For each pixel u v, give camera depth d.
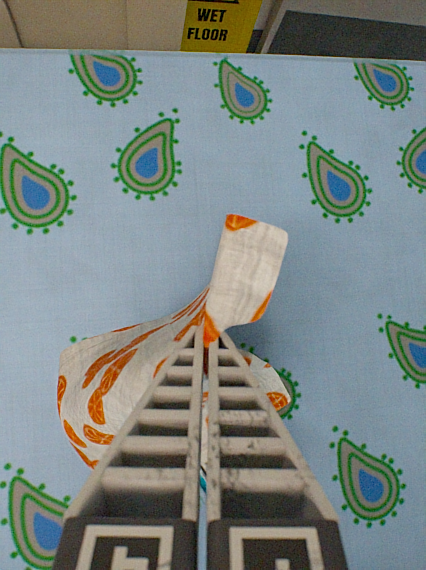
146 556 0.087
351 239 0.408
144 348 0.238
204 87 0.403
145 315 0.369
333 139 0.417
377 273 0.408
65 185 0.372
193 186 0.390
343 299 0.399
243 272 0.165
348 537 0.374
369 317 0.401
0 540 0.331
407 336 0.405
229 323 0.162
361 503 0.379
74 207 0.371
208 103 0.402
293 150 0.409
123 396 0.223
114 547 0.089
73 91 0.383
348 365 0.392
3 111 0.371
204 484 0.306
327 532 0.092
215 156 0.396
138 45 0.592
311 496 0.102
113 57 0.393
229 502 0.109
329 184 0.411
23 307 0.355
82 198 0.373
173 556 0.088
